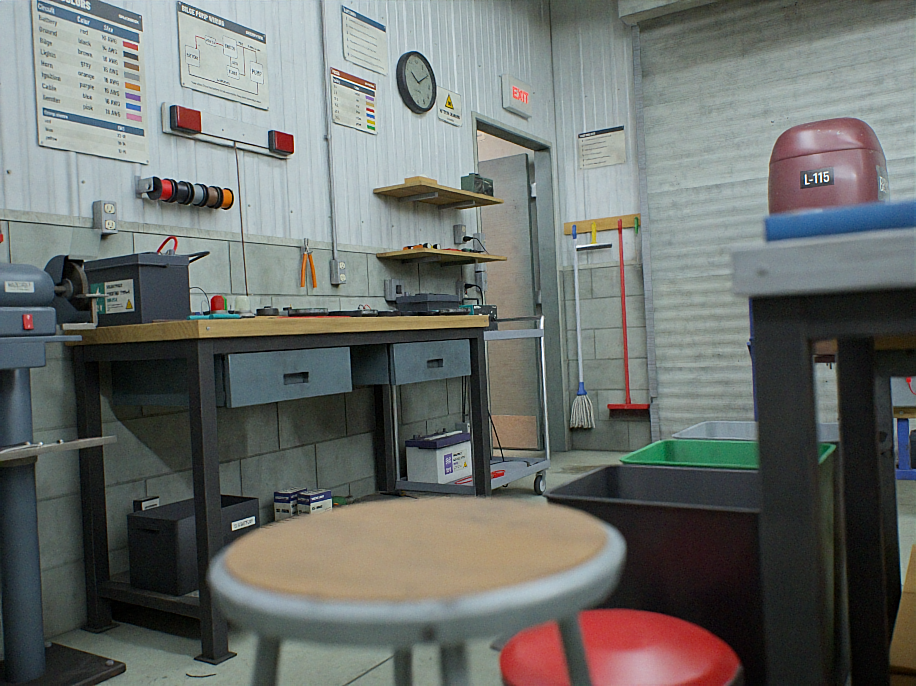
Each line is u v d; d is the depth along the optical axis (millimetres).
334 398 3425
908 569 1850
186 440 2769
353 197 3597
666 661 944
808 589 757
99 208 2486
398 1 3953
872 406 1268
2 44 2295
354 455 3520
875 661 1276
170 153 2770
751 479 1414
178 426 2744
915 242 684
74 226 2456
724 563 1156
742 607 1146
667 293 4975
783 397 764
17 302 1981
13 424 1973
